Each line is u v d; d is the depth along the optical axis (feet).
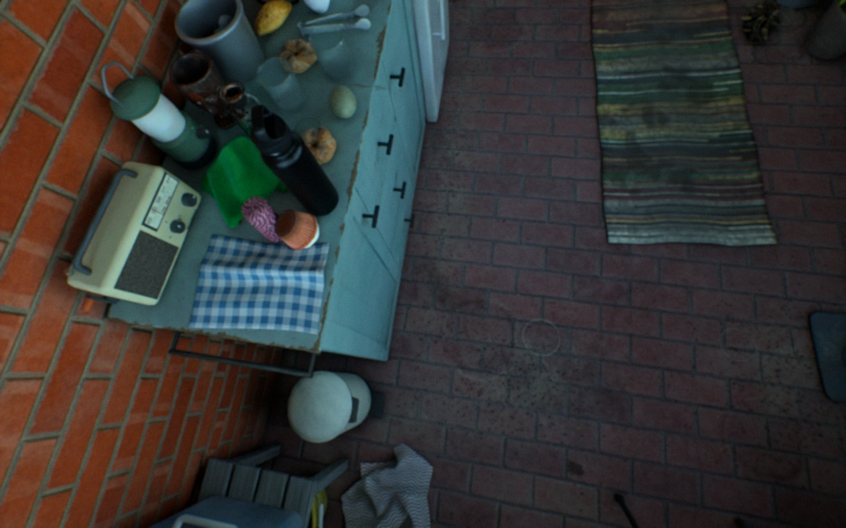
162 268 2.464
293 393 3.959
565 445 4.459
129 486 2.926
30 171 2.057
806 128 5.198
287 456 4.823
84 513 2.584
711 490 4.154
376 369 4.990
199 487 3.760
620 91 5.700
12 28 1.914
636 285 4.882
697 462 4.246
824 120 5.198
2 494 2.100
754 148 5.179
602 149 5.460
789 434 4.212
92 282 2.137
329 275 2.441
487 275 5.169
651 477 4.259
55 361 2.298
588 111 5.700
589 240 5.128
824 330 4.450
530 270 5.112
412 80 4.553
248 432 4.552
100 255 2.183
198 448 3.687
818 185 4.956
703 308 4.702
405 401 4.829
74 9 2.185
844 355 4.304
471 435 4.617
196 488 3.725
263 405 4.850
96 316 2.514
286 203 2.638
